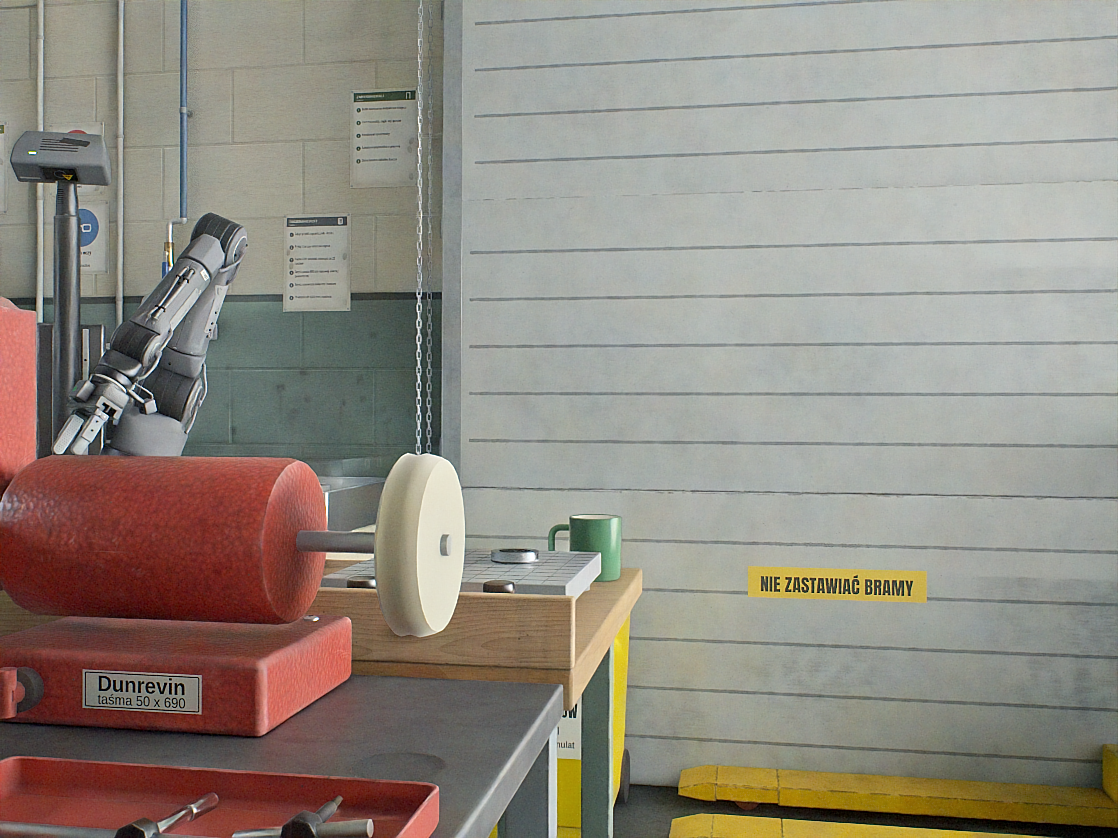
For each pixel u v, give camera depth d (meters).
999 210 3.055
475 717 0.873
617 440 3.244
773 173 3.213
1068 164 3.072
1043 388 3.036
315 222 3.513
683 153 3.259
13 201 3.703
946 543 3.033
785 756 3.111
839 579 3.082
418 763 0.758
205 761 0.760
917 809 2.877
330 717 0.871
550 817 0.948
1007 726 3.007
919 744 3.047
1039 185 3.036
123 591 0.863
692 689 3.156
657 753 3.175
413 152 3.455
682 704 3.162
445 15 3.256
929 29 3.135
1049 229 3.032
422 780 0.723
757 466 3.173
